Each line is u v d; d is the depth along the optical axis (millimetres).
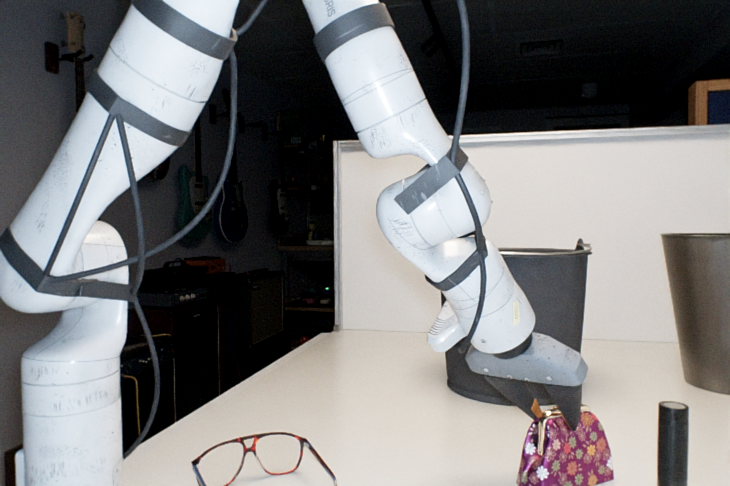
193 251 3567
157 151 498
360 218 1666
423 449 797
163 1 440
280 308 3955
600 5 2960
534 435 688
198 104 498
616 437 835
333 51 476
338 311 1678
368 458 768
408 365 1262
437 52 3777
